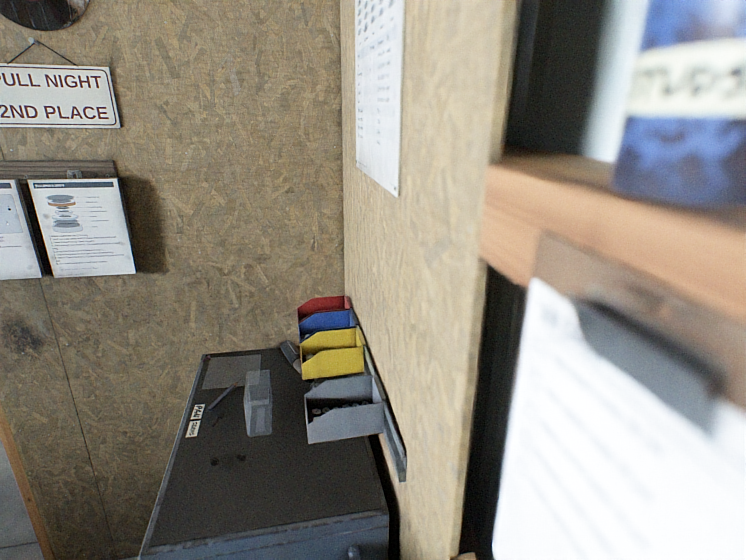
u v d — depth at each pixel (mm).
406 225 691
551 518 325
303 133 1324
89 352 1438
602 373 260
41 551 1675
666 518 222
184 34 1180
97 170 1244
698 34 218
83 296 1371
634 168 257
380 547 875
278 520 827
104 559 1745
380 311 937
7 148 1196
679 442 212
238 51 1217
